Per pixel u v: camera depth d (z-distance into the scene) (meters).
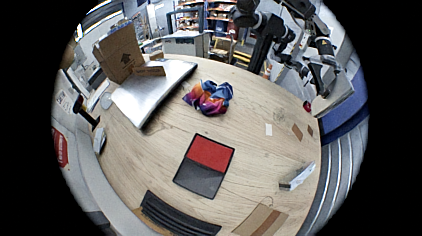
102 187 0.076
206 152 0.210
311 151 0.204
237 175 0.193
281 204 0.126
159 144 0.225
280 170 0.189
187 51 1.486
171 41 1.368
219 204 0.152
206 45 1.638
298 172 0.147
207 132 0.251
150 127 0.249
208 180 0.184
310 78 0.257
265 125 0.265
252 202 0.149
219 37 3.247
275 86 0.374
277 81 1.365
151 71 0.287
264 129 0.258
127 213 0.074
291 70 0.977
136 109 0.223
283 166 0.194
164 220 0.096
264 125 0.265
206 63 0.433
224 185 0.180
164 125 0.255
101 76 0.385
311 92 0.510
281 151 0.219
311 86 0.511
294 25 0.592
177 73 0.305
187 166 0.200
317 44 0.065
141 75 0.312
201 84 0.271
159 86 0.270
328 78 0.228
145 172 0.180
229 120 0.271
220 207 0.148
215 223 0.119
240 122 0.269
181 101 0.302
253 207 0.140
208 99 0.304
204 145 0.219
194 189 0.171
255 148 0.228
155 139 0.232
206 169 0.197
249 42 3.446
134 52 0.356
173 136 0.240
